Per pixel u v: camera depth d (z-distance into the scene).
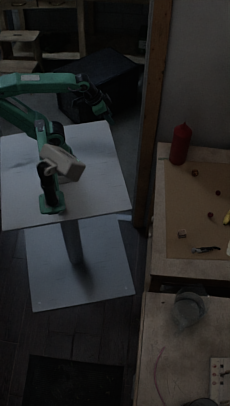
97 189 1.536
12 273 2.279
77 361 1.986
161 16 1.203
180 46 1.321
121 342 2.059
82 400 1.856
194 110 1.593
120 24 3.563
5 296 2.190
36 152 1.644
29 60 3.264
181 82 1.470
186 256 1.390
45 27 3.647
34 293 2.196
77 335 2.074
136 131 3.004
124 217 2.533
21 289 2.221
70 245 2.102
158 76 1.441
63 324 2.108
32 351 2.007
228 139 1.720
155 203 1.523
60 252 2.360
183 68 1.408
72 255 2.215
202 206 1.520
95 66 2.830
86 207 1.484
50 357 1.992
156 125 1.679
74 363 1.976
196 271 1.356
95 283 2.248
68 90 1.205
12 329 2.075
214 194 1.557
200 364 1.161
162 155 1.672
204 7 1.160
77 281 2.252
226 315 1.260
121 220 2.523
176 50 1.339
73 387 1.896
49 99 3.216
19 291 2.213
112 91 2.880
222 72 1.398
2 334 2.053
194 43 1.300
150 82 1.471
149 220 2.250
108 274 2.284
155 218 1.483
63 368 1.956
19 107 1.245
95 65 2.838
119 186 1.547
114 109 3.069
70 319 2.127
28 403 1.828
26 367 1.951
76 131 1.723
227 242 1.428
